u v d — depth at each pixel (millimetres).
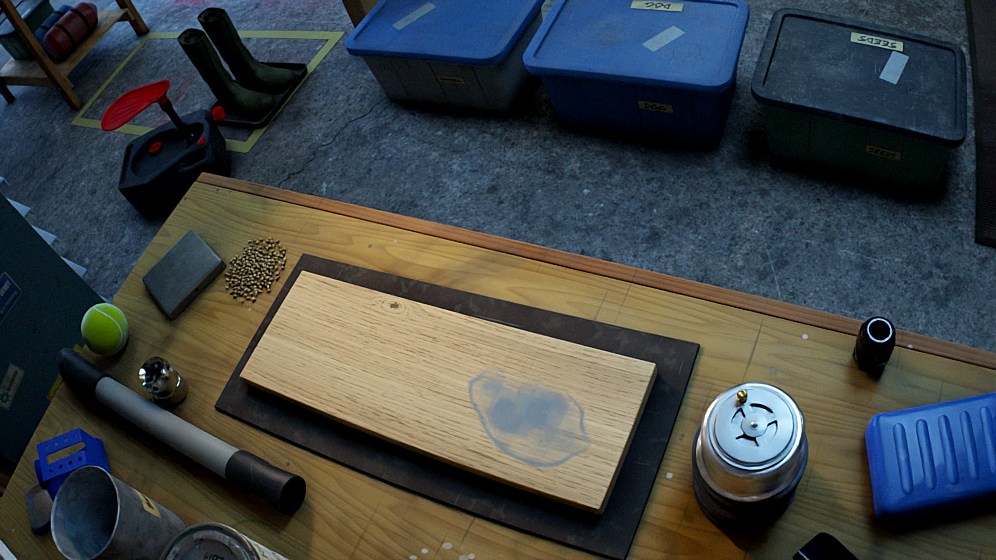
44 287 1348
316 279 788
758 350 640
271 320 796
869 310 1579
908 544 497
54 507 575
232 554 514
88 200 2634
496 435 632
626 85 1884
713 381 635
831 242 1713
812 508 543
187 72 2985
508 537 597
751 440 476
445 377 678
